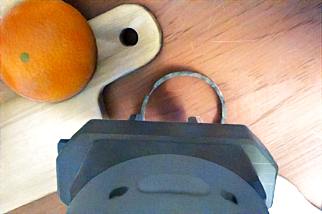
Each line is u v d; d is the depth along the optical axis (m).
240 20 0.270
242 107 0.286
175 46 0.279
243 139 0.194
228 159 0.176
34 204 0.328
